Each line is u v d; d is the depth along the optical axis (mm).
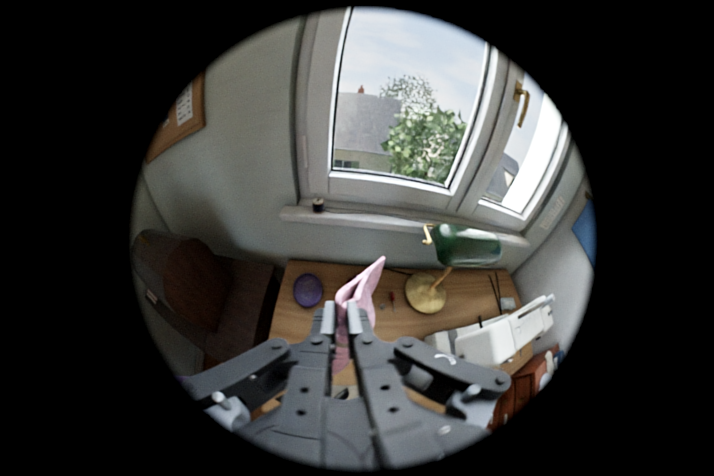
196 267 271
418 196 411
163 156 175
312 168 352
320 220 404
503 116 192
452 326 472
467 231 324
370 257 598
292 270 562
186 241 231
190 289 236
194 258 264
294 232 499
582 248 212
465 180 360
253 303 425
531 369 227
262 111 218
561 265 370
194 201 363
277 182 361
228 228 478
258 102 199
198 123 168
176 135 151
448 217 478
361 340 64
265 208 421
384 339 435
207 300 302
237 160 295
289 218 397
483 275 653
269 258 617
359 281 144
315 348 56
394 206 468
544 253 521
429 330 463
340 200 453
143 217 218
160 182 241
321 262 626
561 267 368
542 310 216
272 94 194
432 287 513
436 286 547
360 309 100
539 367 181
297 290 498
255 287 465
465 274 647
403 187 392
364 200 453
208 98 135
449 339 366
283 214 388
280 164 324
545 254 512
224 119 201
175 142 164
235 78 129
